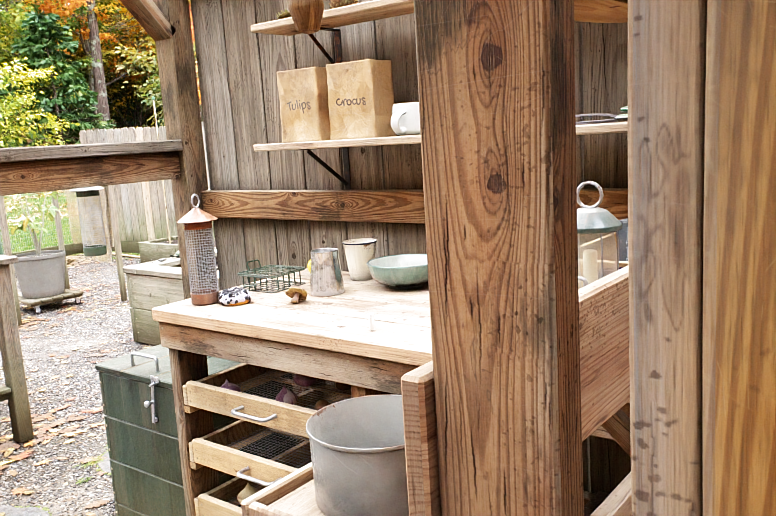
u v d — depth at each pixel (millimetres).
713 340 180
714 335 179
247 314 1711
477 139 444
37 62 30258
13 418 3317
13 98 28047
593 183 954
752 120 166
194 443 1876
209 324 1713
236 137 2430
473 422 480
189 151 2485
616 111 1656
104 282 7228
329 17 1872
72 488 2859
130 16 41941
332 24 1991
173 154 2466
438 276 478
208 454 1847
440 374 490
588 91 1687
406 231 2069
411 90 1980
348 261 2018
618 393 771
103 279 7356
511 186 435
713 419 183
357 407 673
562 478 453
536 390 448
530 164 425
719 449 183
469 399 479
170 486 2111
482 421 476
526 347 447
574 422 463
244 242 2499
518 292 444
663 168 185
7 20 32010
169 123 2487
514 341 451
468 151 449
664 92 182
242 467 1772
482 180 446
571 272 448
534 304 439
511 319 450
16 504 2764
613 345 753
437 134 460
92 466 3041
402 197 2011
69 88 30954
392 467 568
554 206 425
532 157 424
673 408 194
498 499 478
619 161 1671
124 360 2265
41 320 5741
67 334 5226
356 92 1882
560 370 443
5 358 3268
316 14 525
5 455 3194
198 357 1909
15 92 28481
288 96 2028
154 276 4661
